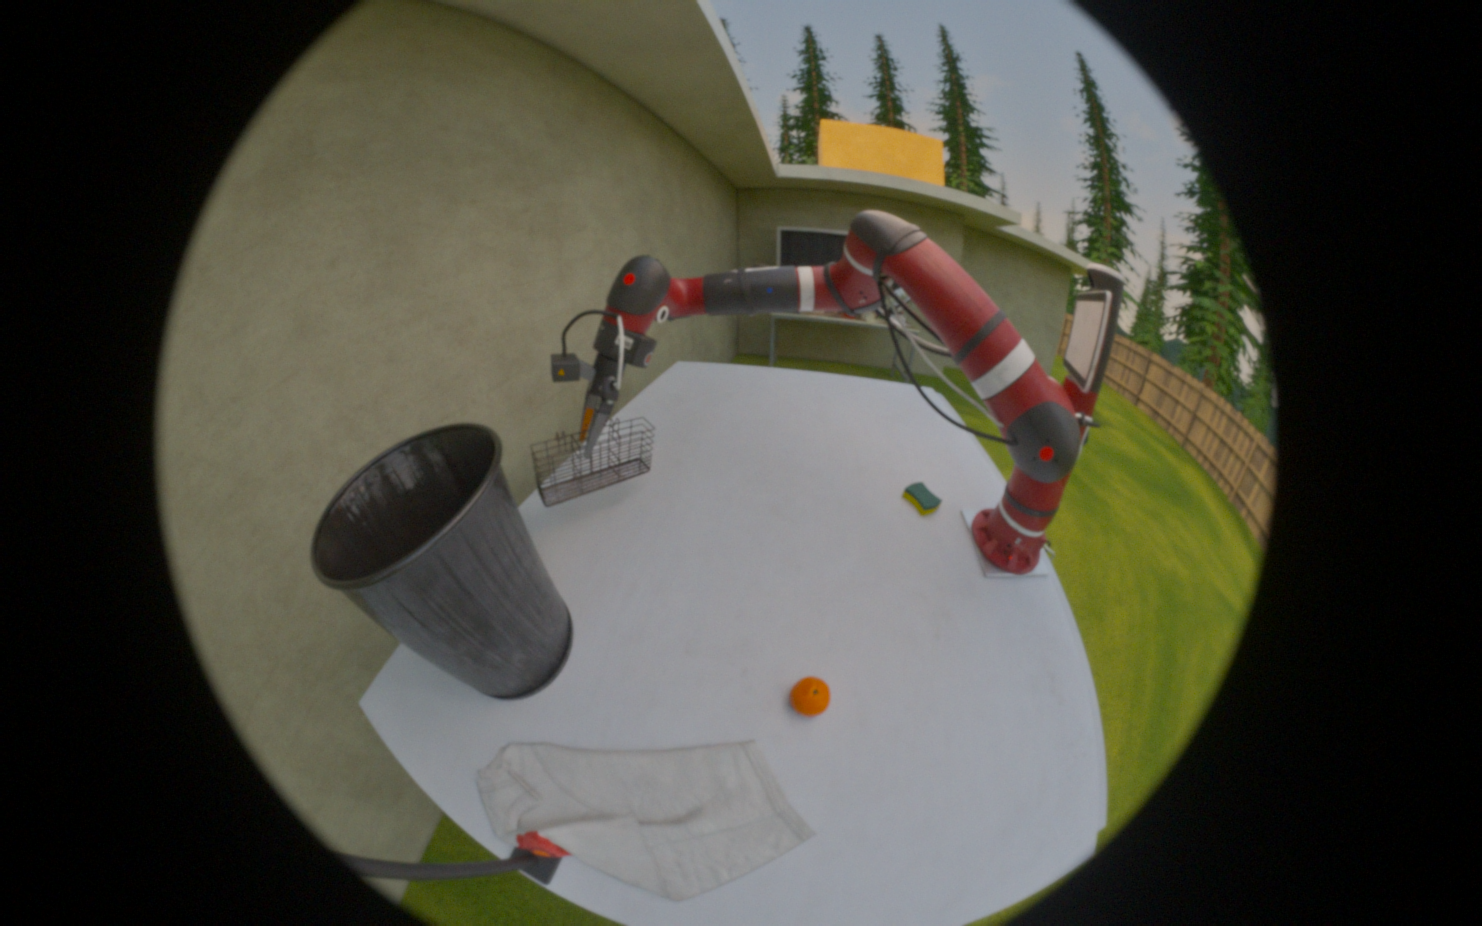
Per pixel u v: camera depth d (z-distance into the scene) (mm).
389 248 403
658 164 1549
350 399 400
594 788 221
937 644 374
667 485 769
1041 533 412
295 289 192
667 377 1415
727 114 1376
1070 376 334
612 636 435
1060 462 257
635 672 385
